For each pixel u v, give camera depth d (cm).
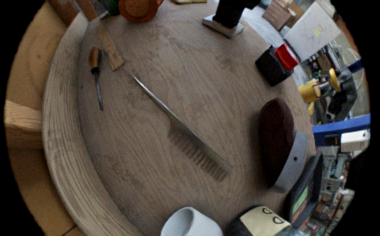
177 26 18.1
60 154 6.4
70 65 12.1
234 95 15.8
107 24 18.5
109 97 14.6
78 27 13.0
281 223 5.3
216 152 14.2
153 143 14.0
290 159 8.5
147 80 15.4
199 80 15.9
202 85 15.7
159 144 14.0
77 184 6.9
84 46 16.7
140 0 11.7
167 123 14.5
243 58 17.4
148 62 16.0
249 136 14.8
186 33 17.7
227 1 11.4
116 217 9.3
